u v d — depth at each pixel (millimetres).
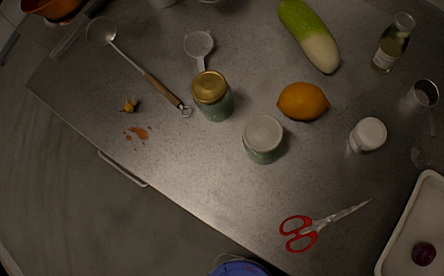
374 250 460
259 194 528
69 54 721
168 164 574
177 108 598
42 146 1659
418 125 516
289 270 476
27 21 1044
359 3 628
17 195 1581
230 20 664
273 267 1247
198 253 1319
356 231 478
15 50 2043
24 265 1419
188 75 632
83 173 1548
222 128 580
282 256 486
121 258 1363
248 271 1041
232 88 605
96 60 694
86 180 1531
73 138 1633
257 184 534
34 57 1945
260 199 525
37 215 1513
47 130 1690
